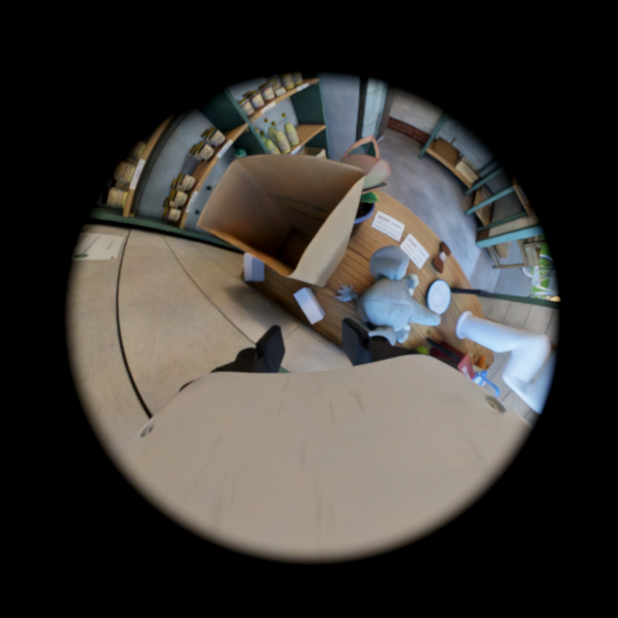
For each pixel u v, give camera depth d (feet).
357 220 0.539
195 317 0.425
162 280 0.366
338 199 0.318
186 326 0.352
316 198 0.373
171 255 0.583
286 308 1.225
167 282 0.394
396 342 1.050
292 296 1.175
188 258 0.773
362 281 0.986
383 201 0.685
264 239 0.802
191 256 0.849
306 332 1.092
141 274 0.234
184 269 0.626
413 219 0.658
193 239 1.416
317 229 0.749
